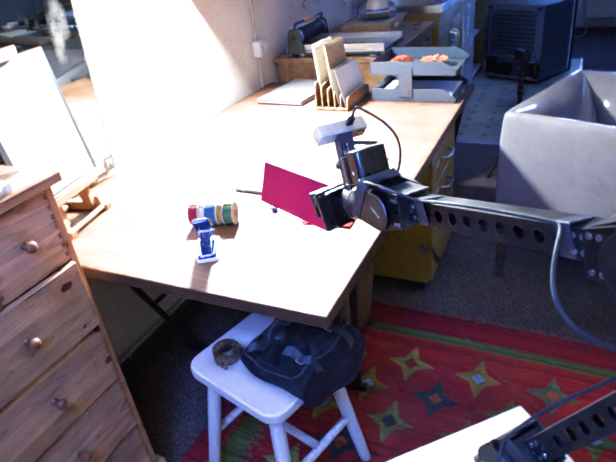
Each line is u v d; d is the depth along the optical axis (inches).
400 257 84.66
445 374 70.97
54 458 46.17
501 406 65.30
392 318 82.29
